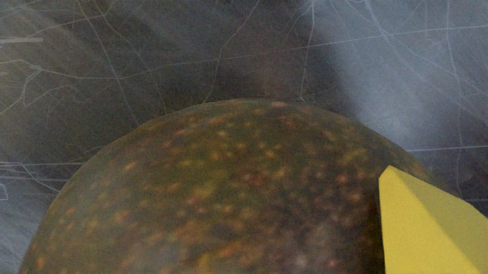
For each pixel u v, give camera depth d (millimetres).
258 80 199
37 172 193
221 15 192
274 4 194
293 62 199
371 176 150
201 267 138
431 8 203
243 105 158
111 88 191
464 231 128
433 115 212
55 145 192
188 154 147
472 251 119
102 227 146
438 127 214
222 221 141
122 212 145
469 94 213
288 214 142
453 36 207
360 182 148
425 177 158
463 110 214
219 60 195
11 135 189
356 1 198
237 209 142
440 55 208
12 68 185
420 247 125
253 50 196
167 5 188
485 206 224
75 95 190
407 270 125
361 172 150
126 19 187
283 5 195
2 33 182
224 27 193
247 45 195
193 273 138
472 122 216
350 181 148
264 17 194
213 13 191
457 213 137
